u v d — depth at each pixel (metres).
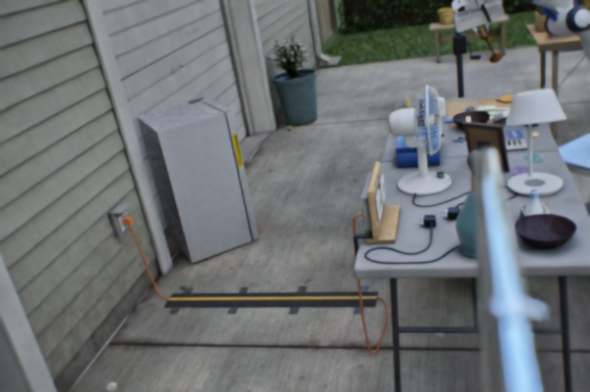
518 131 2.760
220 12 5.342
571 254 1.783
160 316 3.187
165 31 4.304
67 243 2.760
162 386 2.669
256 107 5.748
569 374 2.075
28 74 2.582
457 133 2.869
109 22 3.609
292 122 5.895
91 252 2.930
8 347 2.373
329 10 10.181
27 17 2.591
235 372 2.677
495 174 0.569
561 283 1.935
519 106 2.070
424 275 1.861
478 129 2.343
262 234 3.874
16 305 2.387
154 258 3.521
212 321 3.068
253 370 2.670
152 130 3.406
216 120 3.435
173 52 4.415
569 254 1.784
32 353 2.460
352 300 3.026
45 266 2.604
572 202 2.072
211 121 3.423
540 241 1.789
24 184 2.509
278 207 4.216
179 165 3.411
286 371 2.629
